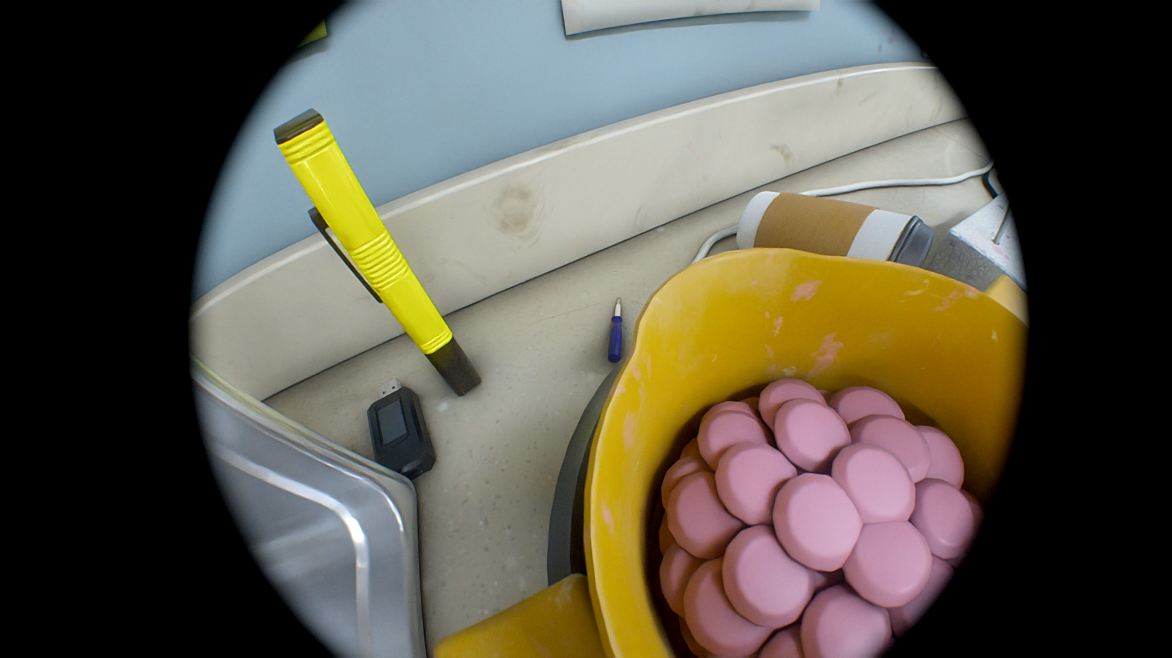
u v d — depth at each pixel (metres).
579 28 0.193
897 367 0.115
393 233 0.207
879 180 0.317
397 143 0.193
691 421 0.133
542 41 0.193
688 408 0.126
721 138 0.270
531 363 0.225
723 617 0.081
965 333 0.094
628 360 0.088
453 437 0.198
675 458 0.138
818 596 0.078
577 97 0.223
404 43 0.164
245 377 0.212
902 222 0.173
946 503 0.083
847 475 0.089
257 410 0.109
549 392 0.210
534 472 0.180
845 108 0.307
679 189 0.285
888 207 0.288
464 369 0.203
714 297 0.110
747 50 0.250
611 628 0.054
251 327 0.196
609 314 0.244
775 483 0.095
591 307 0.251
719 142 0.272
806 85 0.271
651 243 0.289
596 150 0.232
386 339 0.250
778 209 0.216
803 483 0.090
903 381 0.117
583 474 0.092
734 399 0.141
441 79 0.183
